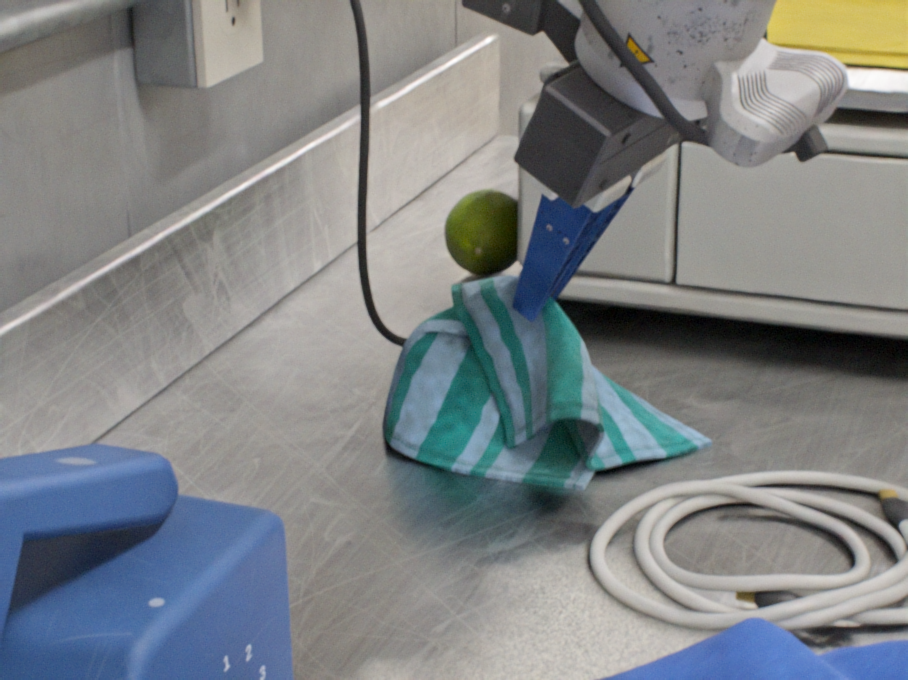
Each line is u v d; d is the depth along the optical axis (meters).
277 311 1.057
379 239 1.189
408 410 0.857
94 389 0.870
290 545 0.774
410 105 1.244
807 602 0.695
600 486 0.827
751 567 0.751
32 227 0.862
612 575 0.733
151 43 0.925
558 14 0.740
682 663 0.648
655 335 1.013
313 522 0.795
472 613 0.717
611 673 0.673
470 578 0.744
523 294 0.826
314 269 1.116
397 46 1.301
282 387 0.945
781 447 0.867
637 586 0.737
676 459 0.854
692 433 0.876
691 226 0.986
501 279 0.852
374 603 0.725
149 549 0.537
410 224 1.220
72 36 0.876
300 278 1.096
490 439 0.853
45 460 0.499
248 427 0.895
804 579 0.708
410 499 0.816
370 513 0.803
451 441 0.851
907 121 0.953
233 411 0.915
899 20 1.086
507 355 0.845
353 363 0.977
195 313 0.965
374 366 0.972
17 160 0.843
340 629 0.706
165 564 0.528
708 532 0.782
